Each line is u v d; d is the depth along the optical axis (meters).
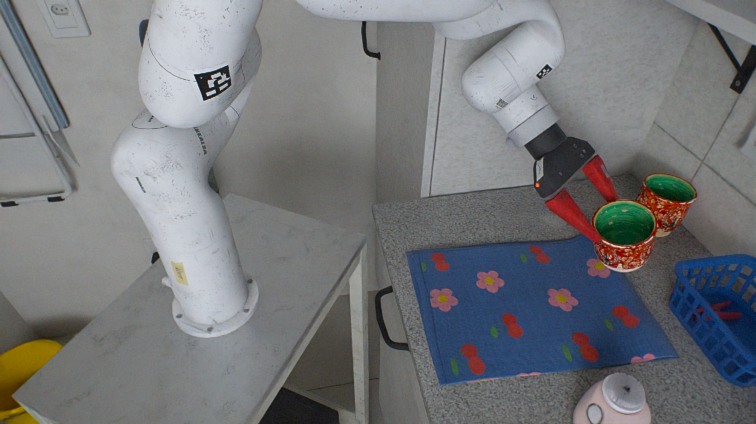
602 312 0.709
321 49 1.189
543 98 0.683
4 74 1.036
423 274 0.761
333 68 1.228
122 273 1.556
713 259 0.697
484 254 0.796
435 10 0.378
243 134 1.305
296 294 0.716
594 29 0.756
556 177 0.663
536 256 0.794
